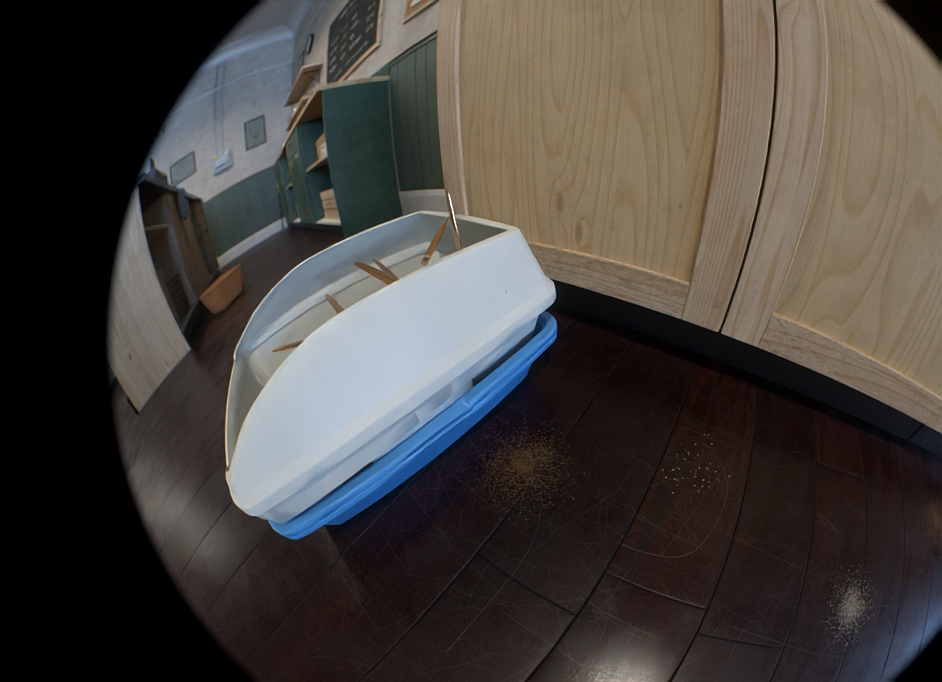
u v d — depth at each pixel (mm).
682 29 171
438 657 142
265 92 1018
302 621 110
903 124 85
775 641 134
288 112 1569
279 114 1460
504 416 399
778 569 208
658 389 443
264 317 279
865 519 215
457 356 255
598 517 289
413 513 274
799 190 223
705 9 137
